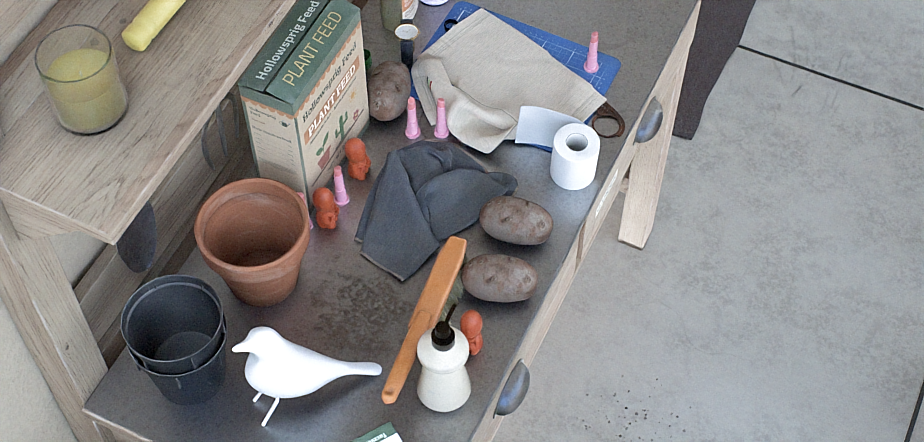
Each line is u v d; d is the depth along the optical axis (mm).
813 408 2819
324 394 1855
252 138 1921
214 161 2032
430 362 1740
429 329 1770
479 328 1846
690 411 2815
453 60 2182
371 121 2122
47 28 1534
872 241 3052
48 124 1456
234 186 1881
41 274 1623
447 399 1807
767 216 3091
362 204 2033
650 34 2223
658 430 2791
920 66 3342
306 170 1941
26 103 1473
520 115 2047
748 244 3048
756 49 3374
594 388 2845
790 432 2788
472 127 2097
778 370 2869
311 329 1912
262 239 1961
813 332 2920
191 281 1783
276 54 1852
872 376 2860
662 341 2908
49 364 1785
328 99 1919
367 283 1955
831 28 3412
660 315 2944
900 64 3345
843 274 3003
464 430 1824
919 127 3235
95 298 1844
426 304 1863
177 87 1485
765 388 2845
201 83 1488
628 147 2207
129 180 1414
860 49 3373
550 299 2045
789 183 3143
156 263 2007
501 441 2777
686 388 2845
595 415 2810
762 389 2844
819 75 3327
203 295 1790
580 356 2888
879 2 3462
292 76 1828
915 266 3015
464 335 1767
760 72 3332
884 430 2790
